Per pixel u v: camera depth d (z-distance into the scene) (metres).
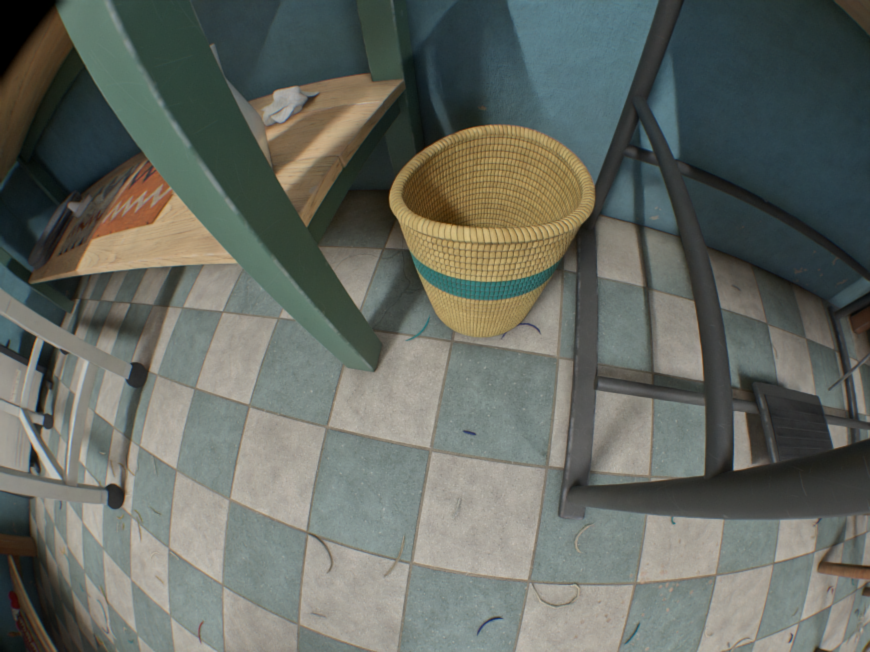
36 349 0.382
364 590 0.442
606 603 0.434
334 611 0.424
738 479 0.136
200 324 0.608
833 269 0.540
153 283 0.664
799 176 0.376
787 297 0.653
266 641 0.384
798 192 0.412
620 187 0.611
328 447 0.523
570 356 0.583
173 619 0.359
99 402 0.527
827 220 0.423
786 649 0.329
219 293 0.635
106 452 0.480
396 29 0.286
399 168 0.575
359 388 0.560
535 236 0.294
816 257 0.542
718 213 0.579
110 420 0.512
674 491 0.199
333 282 0.365
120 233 0.296
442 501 0.498
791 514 0.093
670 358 0.583
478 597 0.444
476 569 0.461
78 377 0.553
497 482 0.509
